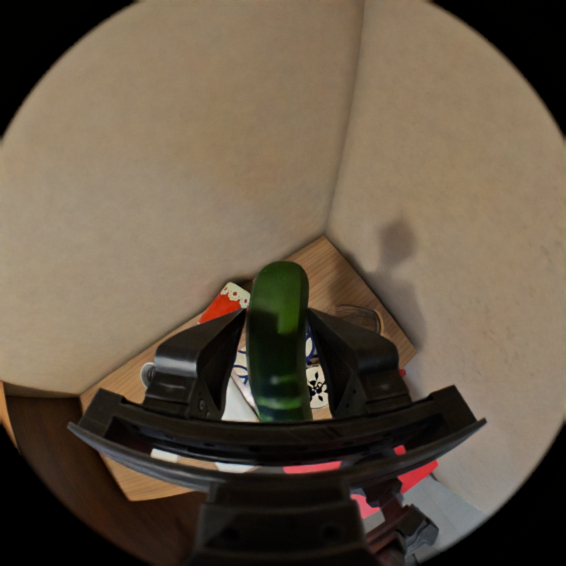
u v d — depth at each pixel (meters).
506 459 0.152
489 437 0.231
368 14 0.079
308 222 0.473
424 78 0.112
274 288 0.134
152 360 0.446
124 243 0.213
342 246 0.541
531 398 0.121
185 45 0.077
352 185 0.361
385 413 0.054
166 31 0.056
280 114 0.198
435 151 0.173
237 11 0.063
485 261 0.184
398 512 0.114
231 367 0.110
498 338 0.195
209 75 0.117
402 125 0.188
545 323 0.104
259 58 0.121
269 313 0.128
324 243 0.550
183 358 0.066
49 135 0.058
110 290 0.250
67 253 0.153
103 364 0.385
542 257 0.096
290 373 0.118
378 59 0.133
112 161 0.128
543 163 0.054
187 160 0.187
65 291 0.181
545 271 0.095
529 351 0.134
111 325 0.309
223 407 0.092
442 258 0.260
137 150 0.139
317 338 0.120
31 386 0.192
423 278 0.323
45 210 0.100
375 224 0.371
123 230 0.199
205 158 0.199
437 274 0.286
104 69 0.053
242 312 0.134
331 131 0.263
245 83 0.142
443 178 0.187
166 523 0.278
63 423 0.271
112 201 0.161
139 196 0.182
